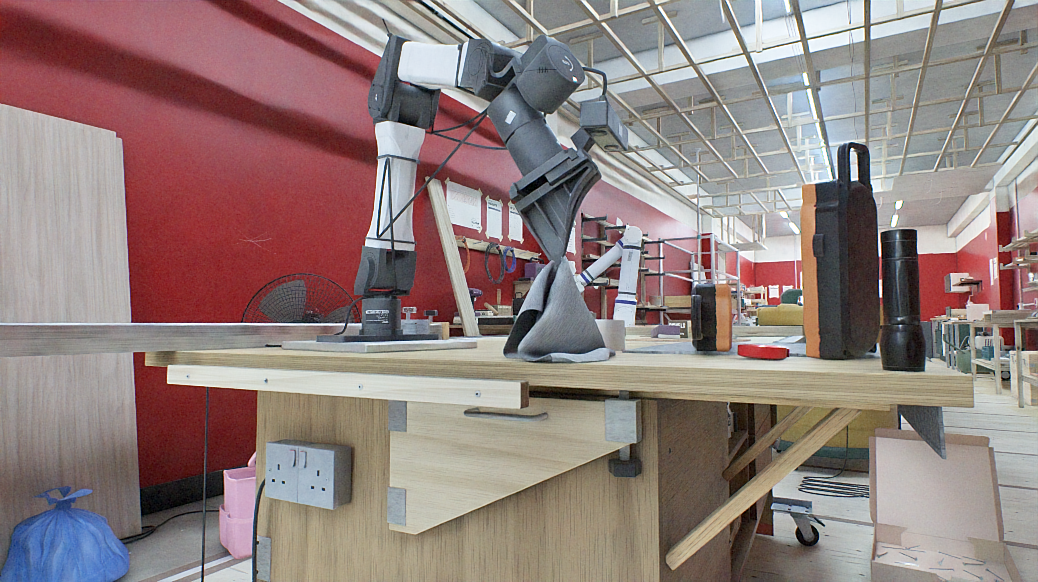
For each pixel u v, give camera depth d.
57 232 2.053
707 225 10.470
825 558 1.897
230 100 2.717
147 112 2.399
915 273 0.481
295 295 2.408
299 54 3.060
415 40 3.865
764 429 1.869
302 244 3.041
